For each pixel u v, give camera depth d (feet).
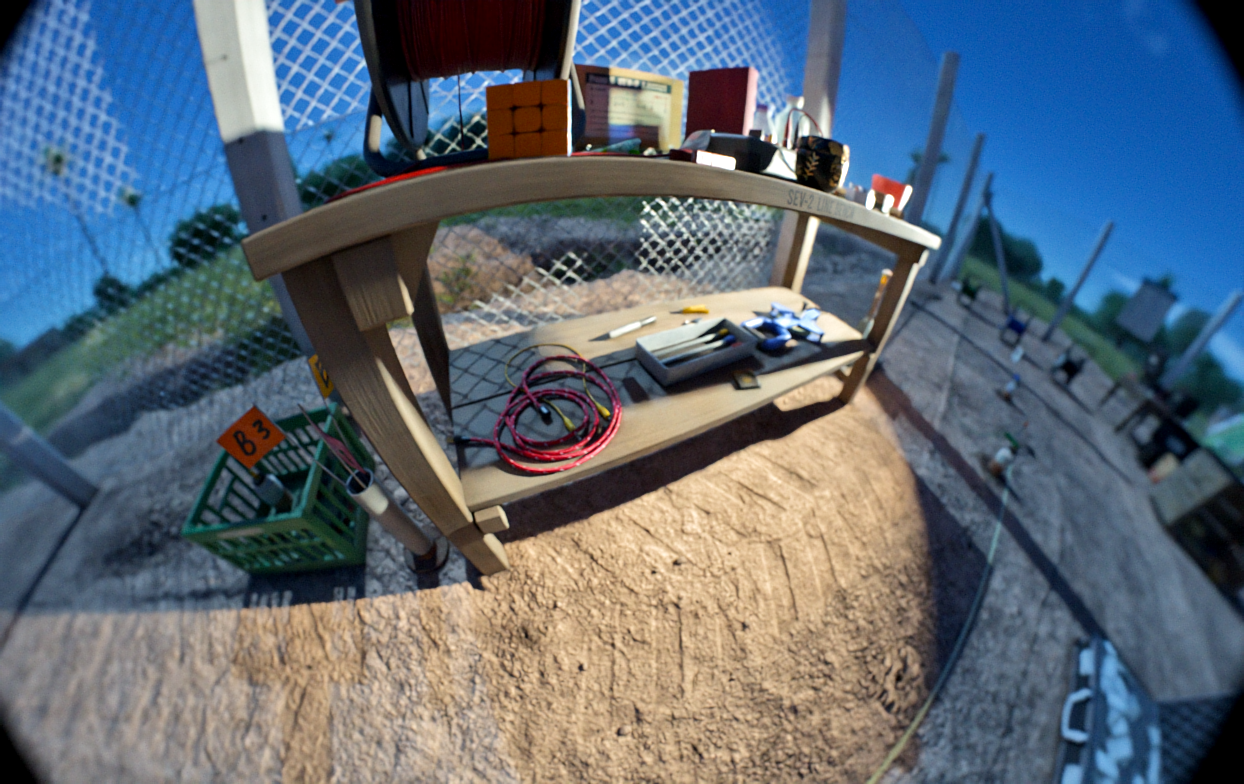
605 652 1.381
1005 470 2.036
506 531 1.949
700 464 2.434
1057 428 2.479
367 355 0.654
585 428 1.610
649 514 2.102
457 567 1.704
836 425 2.750
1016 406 2.996
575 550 1.882
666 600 1.630
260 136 0.923
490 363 2.010
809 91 2.585
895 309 2.137
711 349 2.162
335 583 1.408
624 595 1.658
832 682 1.083
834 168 0.946
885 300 2.209
